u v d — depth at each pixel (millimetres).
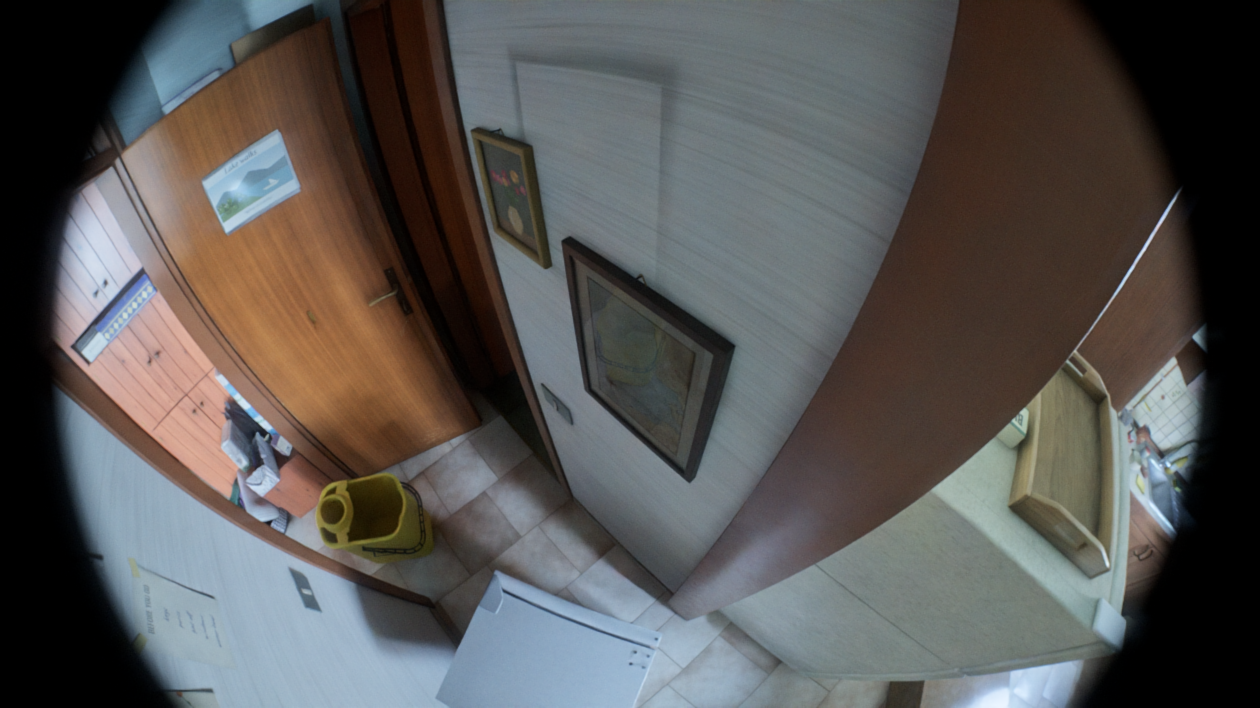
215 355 1026
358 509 1721
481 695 753
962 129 129
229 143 676
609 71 333
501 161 576
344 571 1017
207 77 698
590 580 1723
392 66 1054
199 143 593
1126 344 373
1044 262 124
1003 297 154
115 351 755
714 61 255
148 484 330
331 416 1600
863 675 860
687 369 515
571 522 1911
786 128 251
